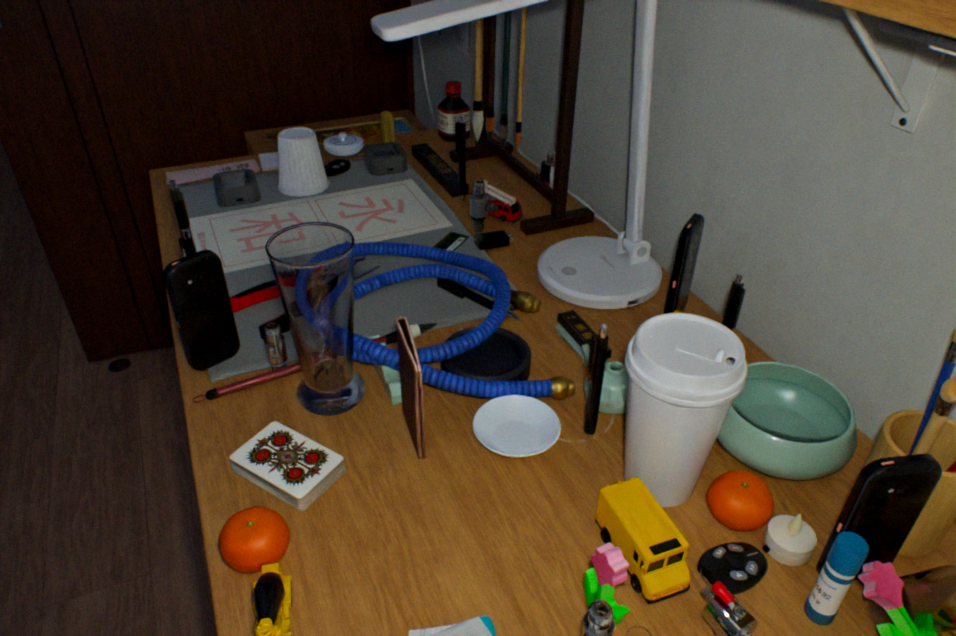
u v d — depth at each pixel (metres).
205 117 1.703
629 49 0.933
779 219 0.760
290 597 0.530
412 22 0.625
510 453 0.661
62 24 1.498
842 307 0.709
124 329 1.925
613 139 1.014
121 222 1.767
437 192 1.112
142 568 1.429
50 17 1.484
